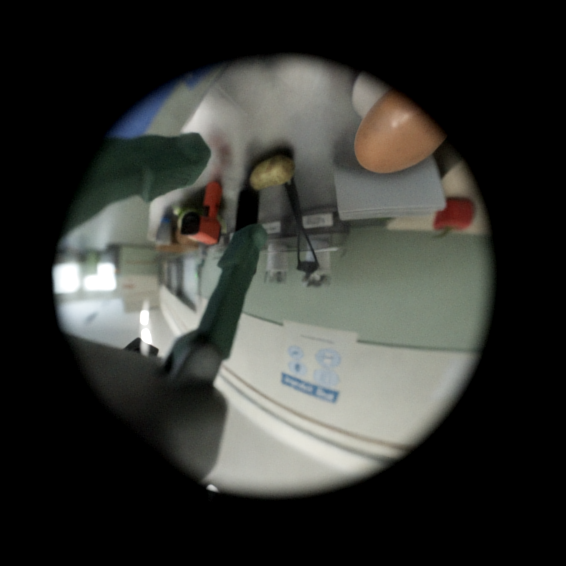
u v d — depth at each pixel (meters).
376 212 0.132
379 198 0.110
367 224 0.364
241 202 0.239
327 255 0.383
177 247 0.699
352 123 0.073
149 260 3.595
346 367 0.440
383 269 0.370
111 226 1.263
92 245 1.948
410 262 0.308
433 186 0.064
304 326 0.561
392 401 0.291
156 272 3.906
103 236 1.566
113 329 1.670
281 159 0.133
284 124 0.091
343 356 0.452
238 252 0.061
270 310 0.673
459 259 0.188
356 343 0.425
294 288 0.588
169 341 2.067
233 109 0.068
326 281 0.364
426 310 0.268
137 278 3.178
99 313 2.014
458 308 0.188
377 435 0.282
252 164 0.163
